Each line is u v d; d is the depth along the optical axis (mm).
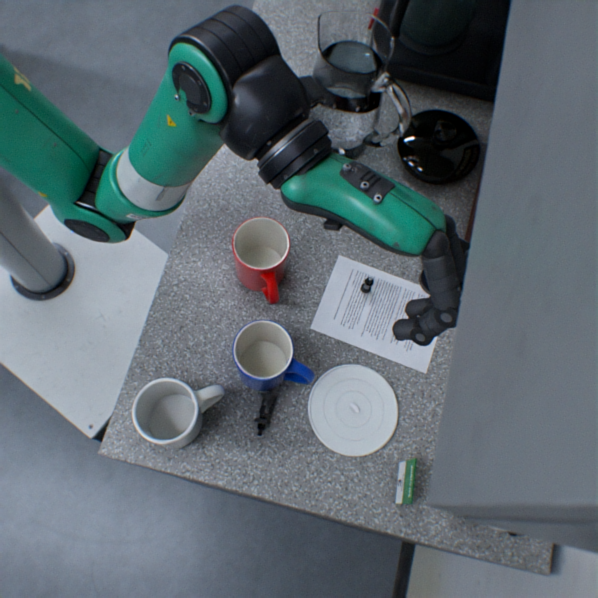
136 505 1650
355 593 1603
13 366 1454
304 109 466
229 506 1659
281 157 460
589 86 212
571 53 240
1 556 1595
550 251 209
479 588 1072
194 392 762
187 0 2202
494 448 214
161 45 2134
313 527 1651
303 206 477
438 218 475
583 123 209
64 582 1582
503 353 230
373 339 879
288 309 889
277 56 465
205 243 917
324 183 467
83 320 1497
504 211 277
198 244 916
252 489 807
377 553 1637
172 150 551
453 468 255
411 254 470
